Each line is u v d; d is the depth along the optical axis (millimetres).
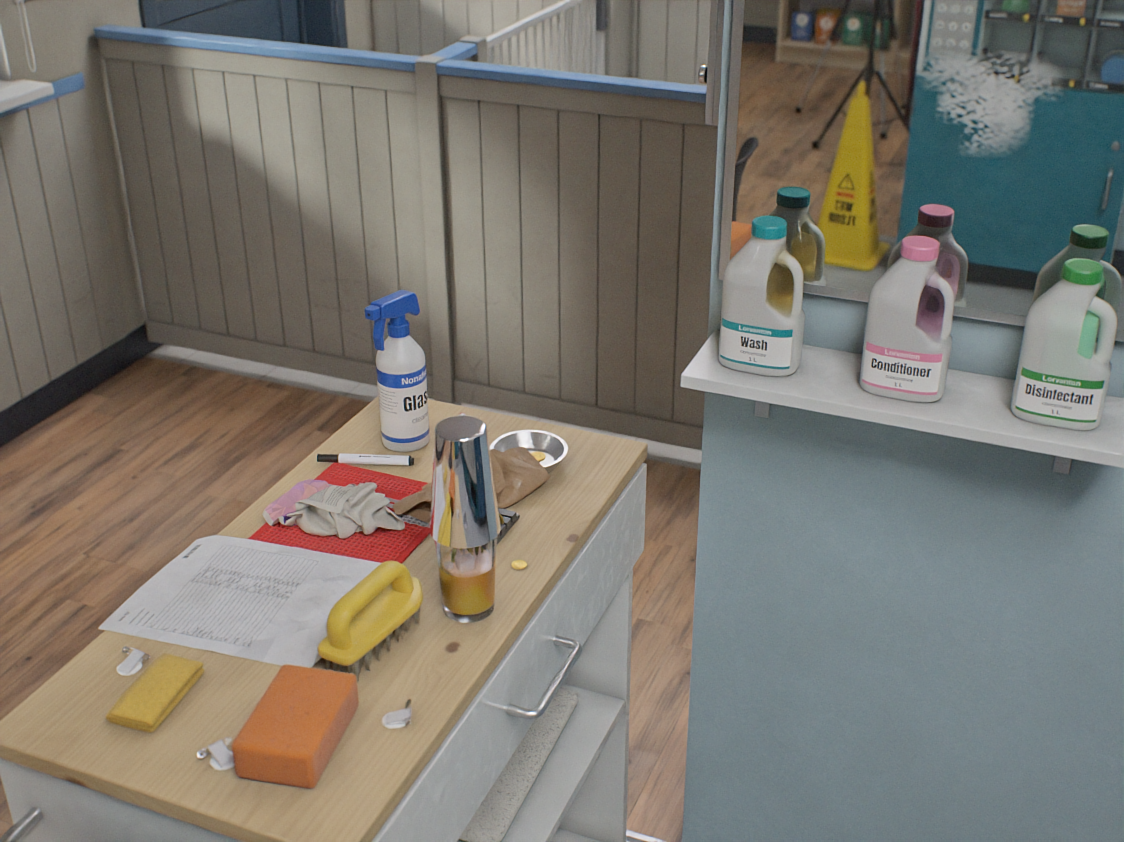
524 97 3329
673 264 3382
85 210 3850
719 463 1921
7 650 2917
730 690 2098
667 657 2895
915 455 1795
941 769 2007
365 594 1453
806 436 1846
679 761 2612
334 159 3640
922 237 1597
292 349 3987
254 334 4030
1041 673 1867
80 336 3924
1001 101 1535
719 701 2117
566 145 3352
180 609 1563
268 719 1330
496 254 3573
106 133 3882
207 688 1440
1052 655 1848
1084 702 1861
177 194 3907
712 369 1719
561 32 4832
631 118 3252
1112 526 1730
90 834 1393
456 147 3476
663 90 3167
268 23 4768
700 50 4662
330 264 3803
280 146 3690
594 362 3603
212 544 1681
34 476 3567
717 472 1929
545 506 1763
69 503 3448
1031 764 1940
